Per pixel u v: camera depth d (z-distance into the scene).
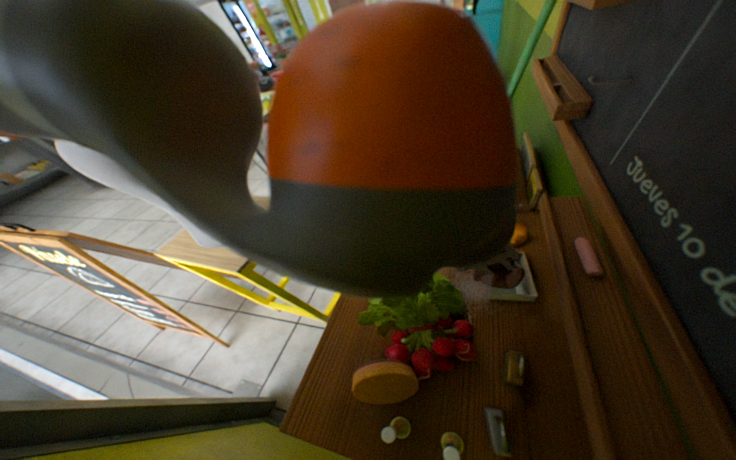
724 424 0.134
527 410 0.297
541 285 0.406
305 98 0.090
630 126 0.246
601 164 0.296
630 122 0.247
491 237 0.156
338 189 0.091
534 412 0.295
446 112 0.081
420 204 0.091
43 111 0.130
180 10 0.132
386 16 0.079
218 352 1.245
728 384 0.140
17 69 0.115
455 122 0.083
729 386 0.139
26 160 4.071
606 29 0.309
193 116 0.136
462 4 3.948
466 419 0.303
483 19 2.559
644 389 0.172
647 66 0.228
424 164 0.085
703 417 0.142
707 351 0.153
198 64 0.136
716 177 0.156
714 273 0.152
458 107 0.082
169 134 0.127
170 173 0.123
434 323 0.368
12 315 1.811
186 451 0.556
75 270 0.925
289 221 0.104
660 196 0.200
